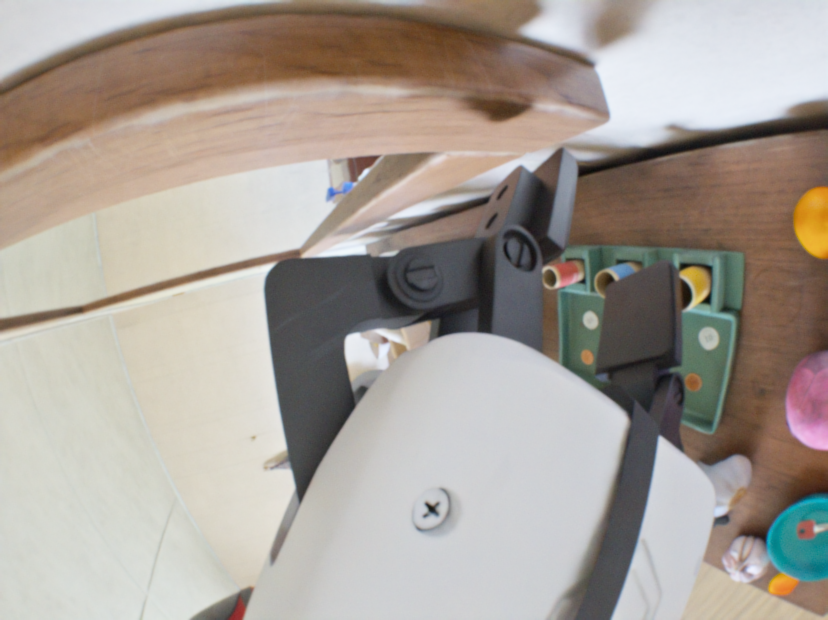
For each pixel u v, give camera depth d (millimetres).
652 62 95
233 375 2152
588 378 378
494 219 84
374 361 2569
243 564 2211
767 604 162
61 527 696
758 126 149
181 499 1986
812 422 101
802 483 128
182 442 2009
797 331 145
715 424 212
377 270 61
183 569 1528
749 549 156
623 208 292
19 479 576
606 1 62
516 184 79
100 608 642
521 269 65
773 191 145
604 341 105
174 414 1981
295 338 50
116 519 1118
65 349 1159
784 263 150
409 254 59
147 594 1014
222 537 2138
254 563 2252
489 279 61
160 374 1931
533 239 66
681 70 97
